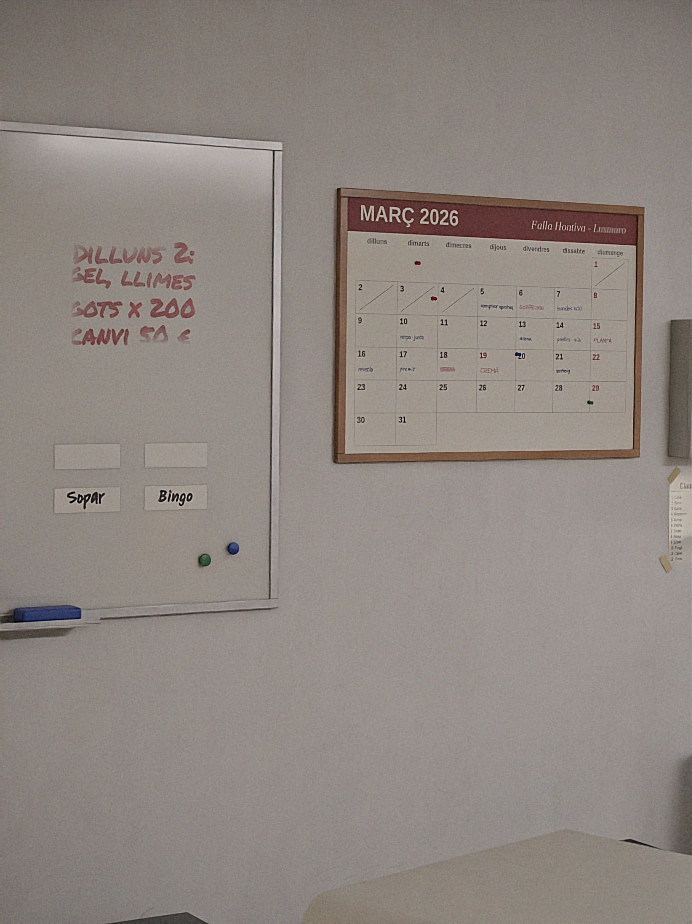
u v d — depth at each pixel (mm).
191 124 3727
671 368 4338
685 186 4342
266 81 3803
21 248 3555
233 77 3767
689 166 4345
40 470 3593
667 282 4329
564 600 4227
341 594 3943
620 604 4305
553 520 4202
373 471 3968
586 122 4197
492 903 2205
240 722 3841
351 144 3906
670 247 4329
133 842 3736
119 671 3704
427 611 4050
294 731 3903
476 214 4051
